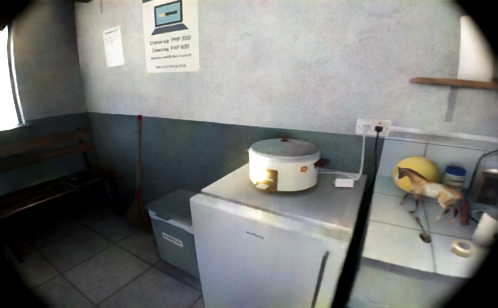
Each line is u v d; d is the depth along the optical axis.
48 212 1.781
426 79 0.603
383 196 0.762
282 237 0.633
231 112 1.220
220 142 1.321
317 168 0.794
